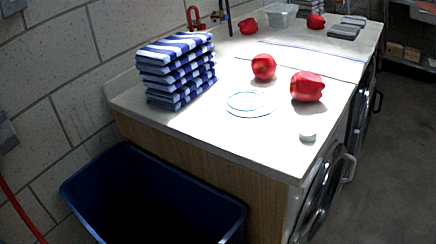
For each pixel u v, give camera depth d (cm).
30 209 68.1
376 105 215.4
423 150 160.1
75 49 70.3
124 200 94.6
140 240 105.6
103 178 85.1
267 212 60.2
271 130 60.3
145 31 89.1
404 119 193.2
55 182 75.0
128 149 87.0
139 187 97.8
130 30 84.1
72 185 75.6
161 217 102.5
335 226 130.2
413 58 233.8
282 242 65.1
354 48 94.7
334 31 108.1
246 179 58.4
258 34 118.9
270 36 112.8
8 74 54.8
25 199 66.3
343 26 113.2
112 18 77.1
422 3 189.2
